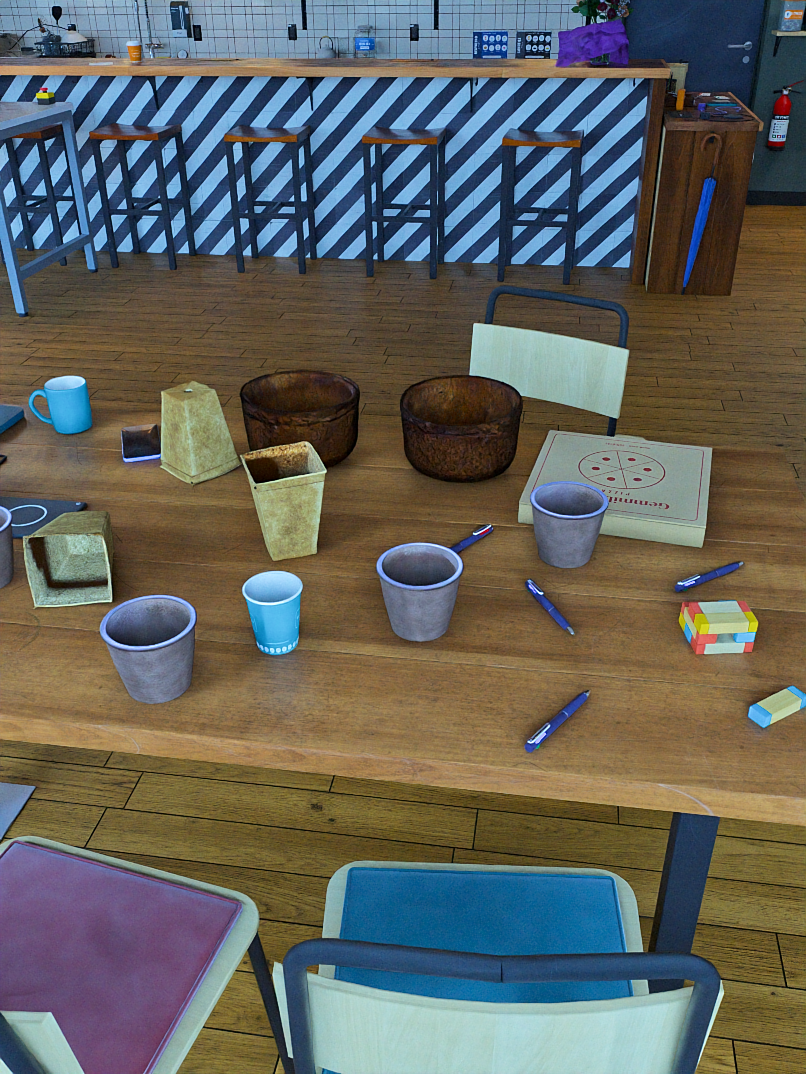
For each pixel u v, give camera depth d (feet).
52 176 19.524
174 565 5.021
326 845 6.554
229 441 5.891
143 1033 3.786
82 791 7.005
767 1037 5.357
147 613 4.199
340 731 3.927
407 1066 3.092
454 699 4.089
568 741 3.863
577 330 15.554
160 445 6.217
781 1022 5.432
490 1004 2.847
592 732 3.906
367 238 17.953
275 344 15.135
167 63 17.509
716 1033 5.380
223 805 6.874
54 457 6.136
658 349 14.762
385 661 4.316
